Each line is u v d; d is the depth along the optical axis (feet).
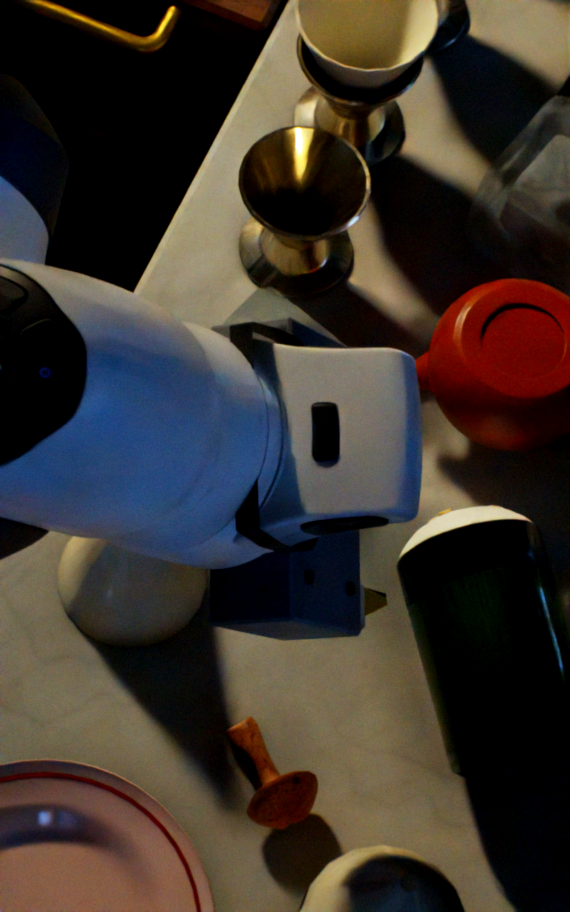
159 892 3.134
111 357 2.135
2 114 2.387
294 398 2.475
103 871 3.174
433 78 3.897
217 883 3.232
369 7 3.647
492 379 3.333
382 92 3.739
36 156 2.427
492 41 3.942
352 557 2.818
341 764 3.326
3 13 7.538
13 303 2.112
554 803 3.322
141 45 3.925
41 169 2.438
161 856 3.148
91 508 2.217
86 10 7.493
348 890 2.864
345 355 2.477
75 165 5.638
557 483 3.560
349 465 2.448
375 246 3.735
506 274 3.728
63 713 3.331
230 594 2.676
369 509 2.436
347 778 3.317
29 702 3.335
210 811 3.279
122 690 3.353
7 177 2.395
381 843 3.276
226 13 3.940
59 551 3.447
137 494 2.238
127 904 3.154
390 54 3.674
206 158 3.802
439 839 3.285
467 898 3.248
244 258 3.692
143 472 2.217
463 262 3.733
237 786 3.299
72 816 3.179
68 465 2.129
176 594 3.339
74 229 6.021
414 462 2.455
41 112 2.474
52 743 3.309
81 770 3.190
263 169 3.567
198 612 3.418
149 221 5.794
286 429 2.464
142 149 5.479
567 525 3.528
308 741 3.338
